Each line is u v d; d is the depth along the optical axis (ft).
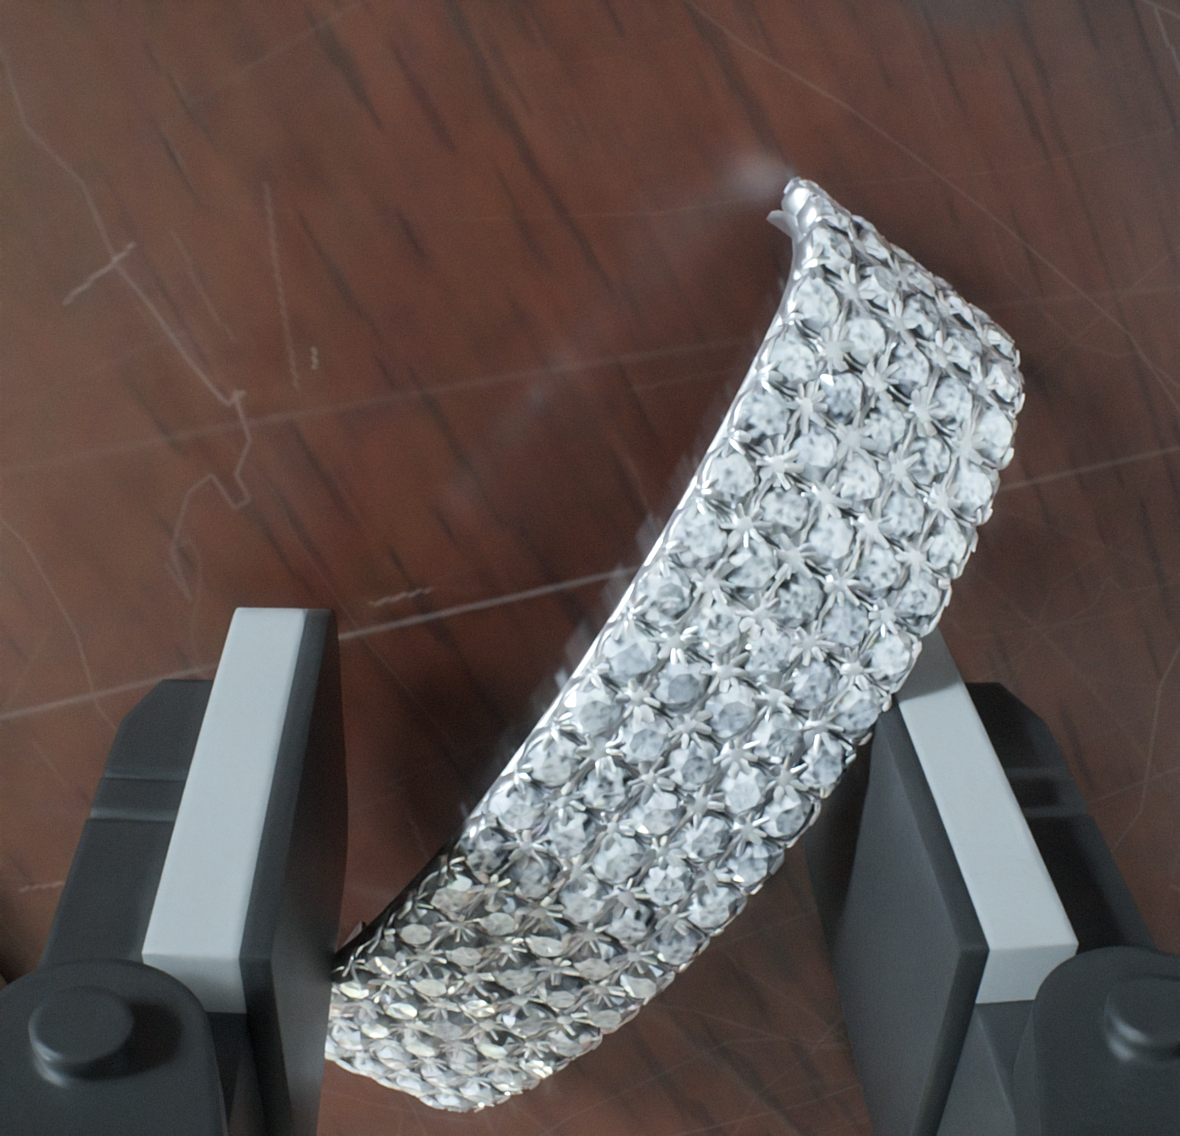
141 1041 0.213
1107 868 0.282
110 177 0.317
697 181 0.336
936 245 0.349
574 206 0.334
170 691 0.325
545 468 0.358
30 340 0.328
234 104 0.315
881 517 0.304
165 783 0.296
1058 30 0.331
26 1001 0.218
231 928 0.241
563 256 0.338
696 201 0.337
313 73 0.314
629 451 0.359
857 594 0.303
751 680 0.299
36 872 0.384
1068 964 0.235
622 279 0.342
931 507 0.306
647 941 0.318
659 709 0.300
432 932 0.312
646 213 0.337
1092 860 0.285
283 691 0.304
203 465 0.346
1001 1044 0.241
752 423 0.290
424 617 0.369
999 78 0.334
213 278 0.329
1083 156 0.344
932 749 0.295
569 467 0.359
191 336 0.334
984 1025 0.245
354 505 0.355
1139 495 0.383
